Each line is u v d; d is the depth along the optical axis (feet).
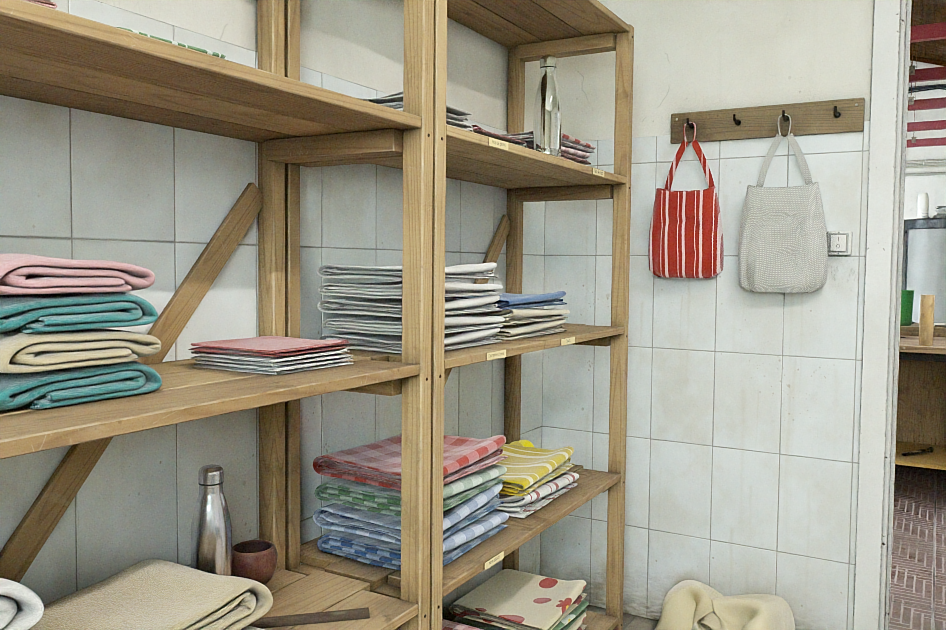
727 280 8.378
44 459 4.185
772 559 8.262
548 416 9.443
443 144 4.928
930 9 22.453
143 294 4.673
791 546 8.166
